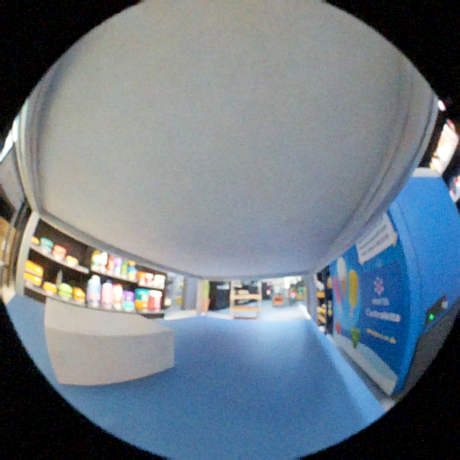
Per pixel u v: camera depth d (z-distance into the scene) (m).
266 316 2.475
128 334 0.223
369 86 0.053
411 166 0.083
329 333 0.949
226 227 0.389
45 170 0.118
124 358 0.173
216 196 0.268
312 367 0.262
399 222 0.229
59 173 0.149
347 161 0.164
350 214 0.300
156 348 0.273
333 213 0.303
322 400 0.097
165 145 0.163
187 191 0.255
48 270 0.562
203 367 0.323
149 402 0.095
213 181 0.231
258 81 0.092
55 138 0.078
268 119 0.132
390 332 0.167
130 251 0.741
